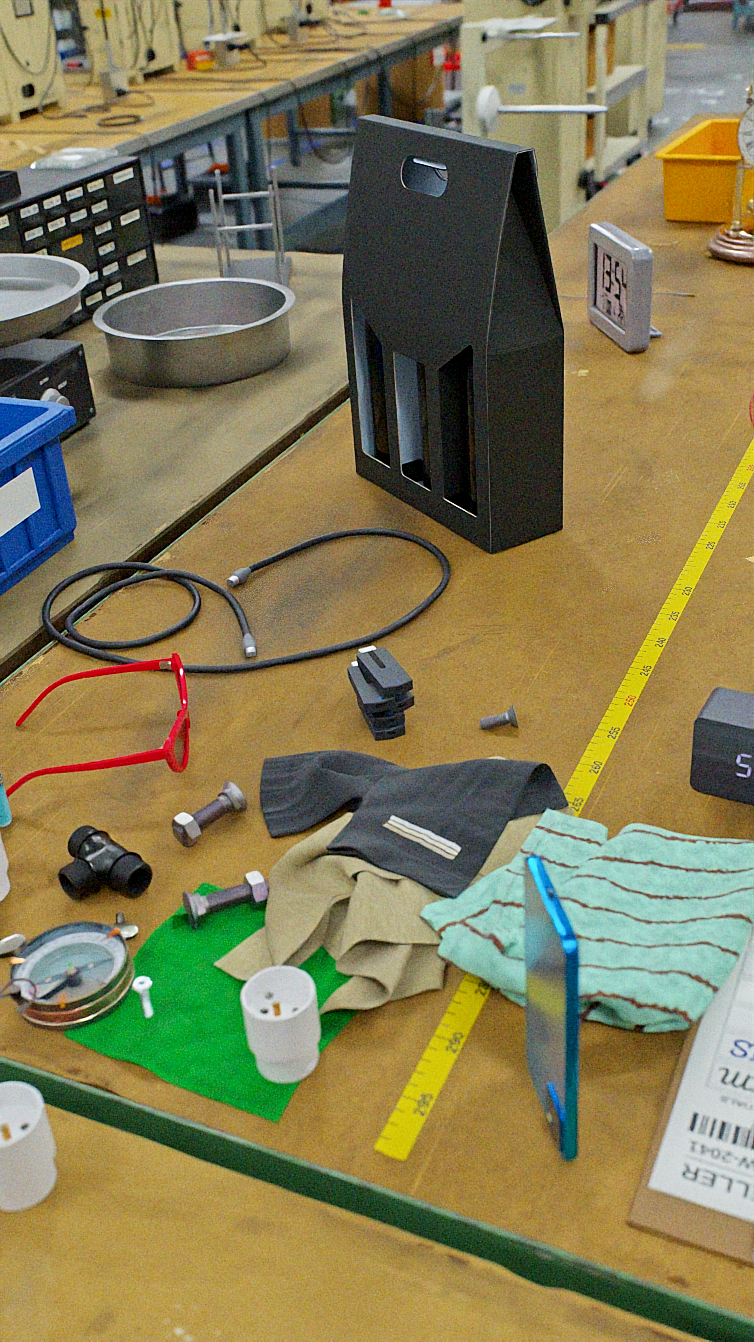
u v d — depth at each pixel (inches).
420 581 52.27
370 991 33.43
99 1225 28.64
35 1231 28.64
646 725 42.89
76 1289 27.42
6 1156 28.04
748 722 37.96
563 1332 25.92
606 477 59.33
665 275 84.51
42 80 182.99
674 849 36.44
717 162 91.76
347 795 39.45
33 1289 27.50
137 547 56.57
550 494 53.99
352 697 45.50
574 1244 27.47
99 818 40.73
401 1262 27.39
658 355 72.23
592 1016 32.13
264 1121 30.62
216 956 35.11
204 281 80.22
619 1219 27.88
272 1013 31.15
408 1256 27.50
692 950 32.67
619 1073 31.08
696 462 60.00
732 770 38.72
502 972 31.73
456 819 38.13
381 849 36.85
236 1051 32.40
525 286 49.62
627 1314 26.14
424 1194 28.70
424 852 37.19
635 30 273.01
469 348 51.53
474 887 36.38
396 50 229.15
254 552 55.45
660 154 93.33
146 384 73.52
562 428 52.84
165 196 245.11
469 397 51.89
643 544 53.60
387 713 43.10
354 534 55.83
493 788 38.89
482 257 48.53
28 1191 28.91
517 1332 25.98
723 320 76.35
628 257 70.31
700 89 333.99
